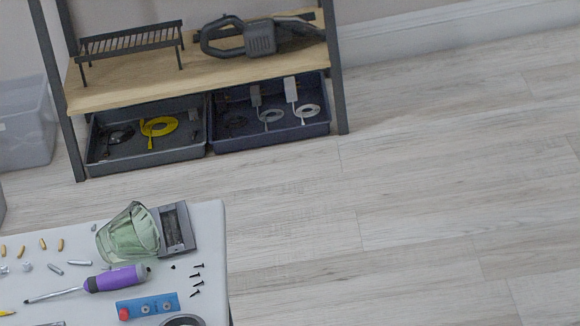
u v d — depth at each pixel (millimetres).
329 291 2859
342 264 2937
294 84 3692
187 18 3777
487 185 3074
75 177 3600
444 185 3122
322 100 3667
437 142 3309
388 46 3773
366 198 3159
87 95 3534
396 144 3353
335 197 3199
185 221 1828
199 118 3767
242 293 2936
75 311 1713
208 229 1810
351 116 3549
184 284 1704
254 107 3740
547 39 3658
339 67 3349
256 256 3056
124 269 1718
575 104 3303
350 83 3727
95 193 3530
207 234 1799
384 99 3588
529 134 3230
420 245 2926
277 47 3442
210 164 3511
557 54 3564
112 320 1673
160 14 3775
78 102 3509
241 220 3215
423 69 3688
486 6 3687
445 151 3260
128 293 1719
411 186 3155
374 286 2833
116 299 1713
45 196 3588
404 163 3259
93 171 3599
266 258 3037
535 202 2961
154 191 3457
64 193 3575
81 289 1742
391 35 3752
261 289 2931
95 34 3826
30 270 1834
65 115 3486
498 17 3698
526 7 3675
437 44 3760
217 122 3715
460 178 3131
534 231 2863
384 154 3323
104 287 1726
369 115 3528
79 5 3775
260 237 3124
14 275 1833
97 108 3467
